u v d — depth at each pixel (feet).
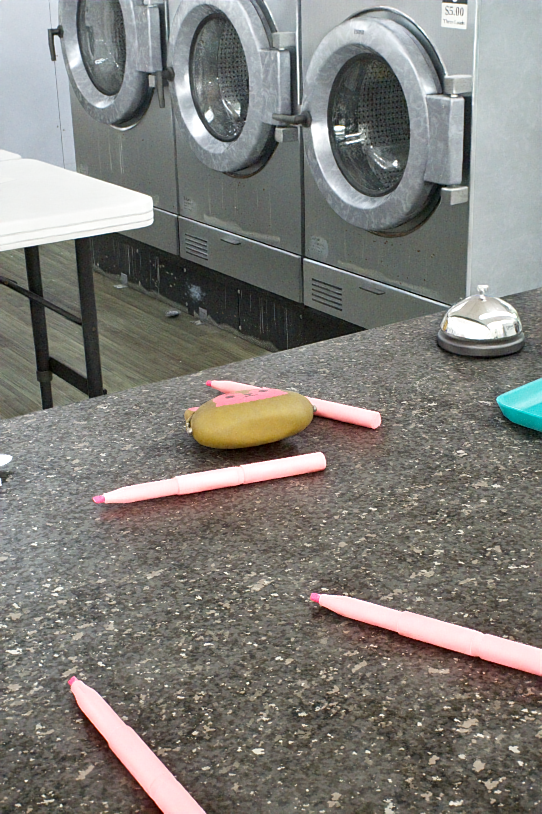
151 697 2.113
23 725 2.047
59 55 18.638
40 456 3.118
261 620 2.342
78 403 3.470
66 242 18.170
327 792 1.867
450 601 2.391
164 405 3.437
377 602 2.394
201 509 2.805
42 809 1.847
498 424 3.242
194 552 2.609
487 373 3.618
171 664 2.208
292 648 2.248
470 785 1.874
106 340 13.658
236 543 2.643
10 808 1.851
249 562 2.561
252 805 1.844
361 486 2.900
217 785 1.889
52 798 1.871
